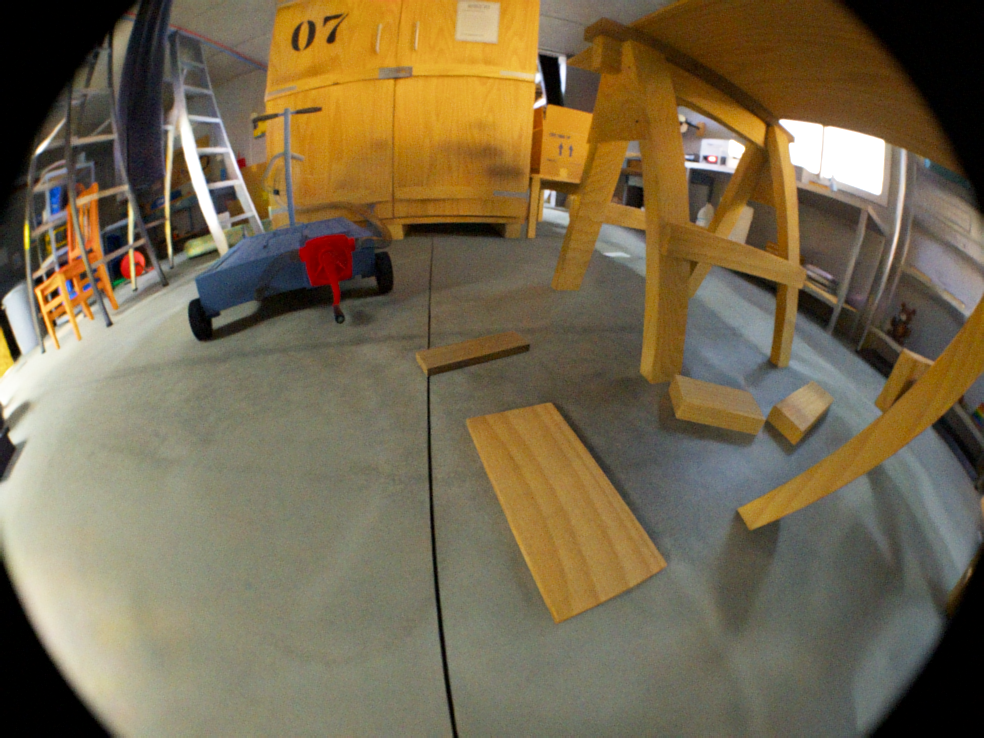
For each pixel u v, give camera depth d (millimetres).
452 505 352
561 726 153
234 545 259
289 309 811
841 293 953
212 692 112
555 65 3261
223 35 1088
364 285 969
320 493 344
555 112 1359
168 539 230
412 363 594
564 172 1613
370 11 766
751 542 288
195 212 3525
